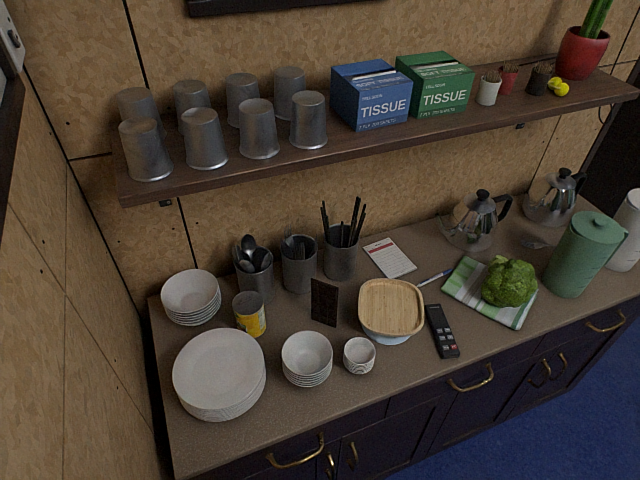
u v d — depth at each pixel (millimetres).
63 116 825
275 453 1015
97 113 846
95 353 713
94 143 881
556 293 1236
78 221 842
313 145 815
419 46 1030
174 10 781
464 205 1314
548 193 1404
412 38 1008
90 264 844
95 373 683
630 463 1731
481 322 1166
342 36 938
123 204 707
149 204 1025
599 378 1996
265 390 1008
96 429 616
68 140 858
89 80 802
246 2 799
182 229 1112
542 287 1262
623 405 1906
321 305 1087
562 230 1444
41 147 726
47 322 541
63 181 810
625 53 1332
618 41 1285
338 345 1101
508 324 1146
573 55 1039
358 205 1155
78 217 851
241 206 1138
